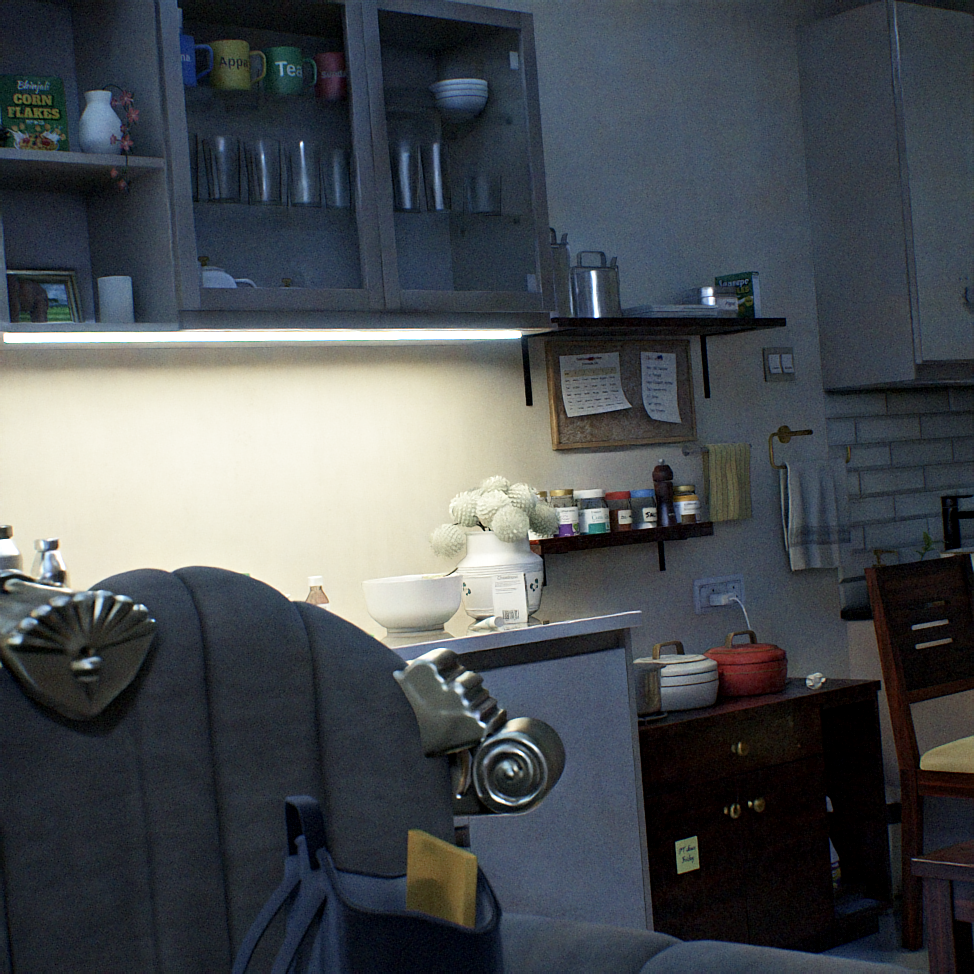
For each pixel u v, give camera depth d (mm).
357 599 4042
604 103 4626
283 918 2063
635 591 4611
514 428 4371
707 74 4887
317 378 4001
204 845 2019
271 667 2074
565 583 4455
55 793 1929
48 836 1920
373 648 2155
